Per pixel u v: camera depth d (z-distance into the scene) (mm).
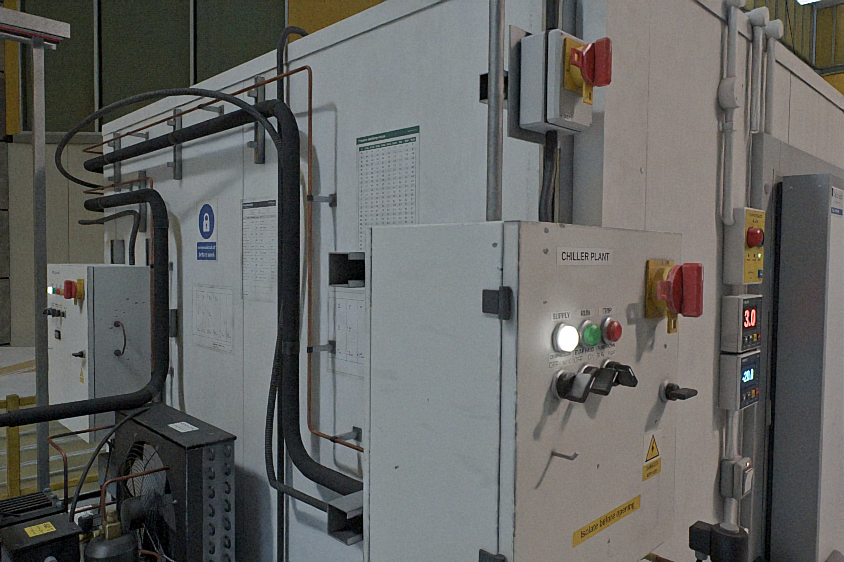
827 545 1543
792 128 1690
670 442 792
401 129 1314
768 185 1461
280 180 1617
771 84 1486
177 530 1617
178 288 2154
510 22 1105
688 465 1266
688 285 717
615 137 1001
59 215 6775
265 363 1740
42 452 2736
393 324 674
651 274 727
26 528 1480
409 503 661
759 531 1514
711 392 1340
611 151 993
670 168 1156
